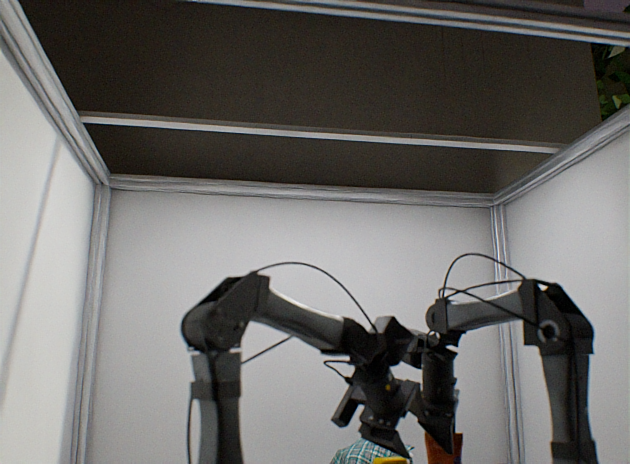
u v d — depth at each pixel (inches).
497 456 70.75
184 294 69.83
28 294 47.13
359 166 80.58
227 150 78.22
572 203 62.32
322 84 82.81
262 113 80.32
